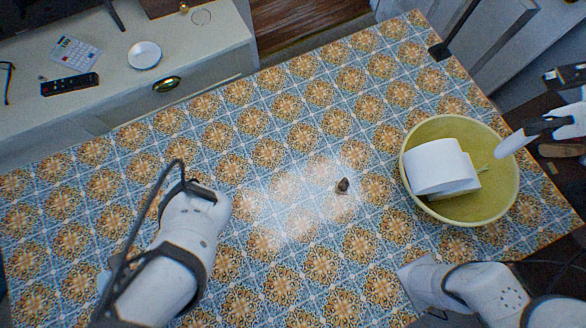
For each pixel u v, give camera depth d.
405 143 0.777
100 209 0.861
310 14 2.096
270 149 0.920
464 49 1.492
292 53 1.993
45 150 1.038
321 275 0.805
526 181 0.889
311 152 0.917
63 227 0.845
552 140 1.258
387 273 0.807
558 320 0.315
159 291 0.254
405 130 0.941
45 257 0.819
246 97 0.978
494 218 0.716
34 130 0.913
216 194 0.450
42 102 0.928
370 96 0.980
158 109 1.130
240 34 1.012
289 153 0.916
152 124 0.946
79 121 0.985
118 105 1.006
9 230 0.842
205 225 0.354
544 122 0.462
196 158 0.910
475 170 0.841
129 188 0.880
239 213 0.858
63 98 0.933
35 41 1.000
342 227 0.846
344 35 2.040
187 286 0.282
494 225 0.849
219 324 0.768
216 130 0.940
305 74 1.006
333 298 0.788
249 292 0.792
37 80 0.953
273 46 2.010
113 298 0.207
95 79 0.935
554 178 1.205
